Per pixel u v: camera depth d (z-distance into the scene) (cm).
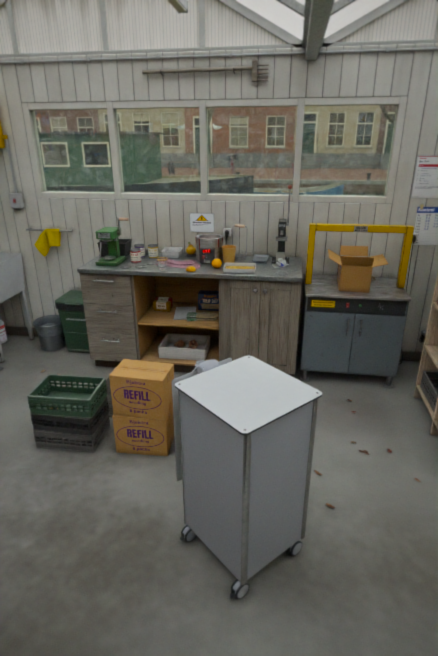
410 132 326.9
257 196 362.0
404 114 323.1
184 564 207.3
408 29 306.8
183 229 382.1
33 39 346.3
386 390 349.2
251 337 348.3
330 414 319.3
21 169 383.7
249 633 178.3
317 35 242.0
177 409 204.5
